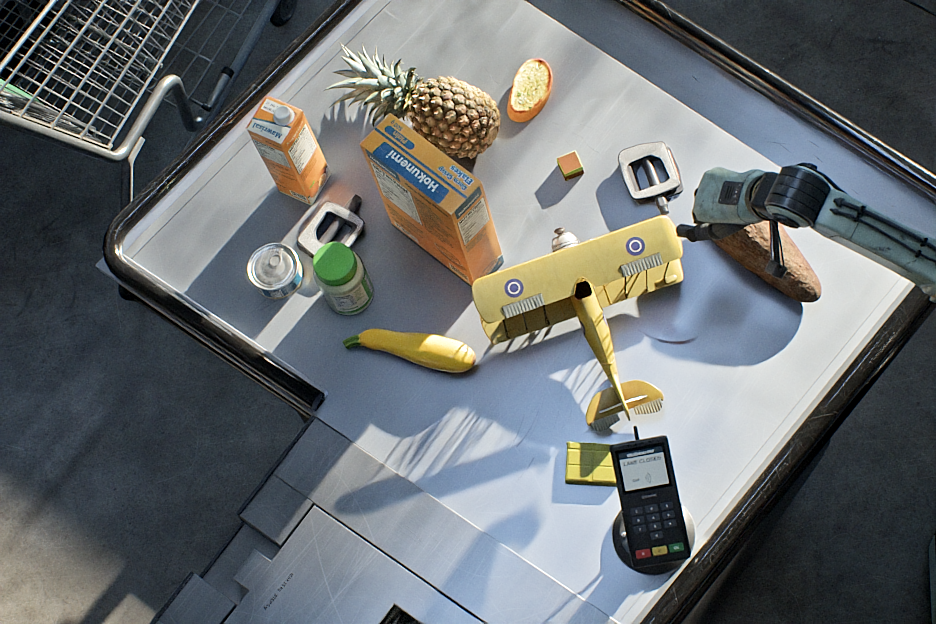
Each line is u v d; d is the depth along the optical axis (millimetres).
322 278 2647
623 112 2841
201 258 2837
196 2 3501
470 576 2565
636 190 2760
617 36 2913
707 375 2648
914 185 2711
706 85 2856
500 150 2843
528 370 2689
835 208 2250
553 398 2666
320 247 2790
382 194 2692
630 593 2534
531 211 2793
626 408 2579
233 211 2863
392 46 2947
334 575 2592
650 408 2611
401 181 2542
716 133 2805
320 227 2831
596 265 2583
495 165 2834
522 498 2611
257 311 2787
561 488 2609
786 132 2804
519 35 2923
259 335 2770
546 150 2832
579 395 2662
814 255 2702
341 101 2886
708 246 2730
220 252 2837
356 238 2792
